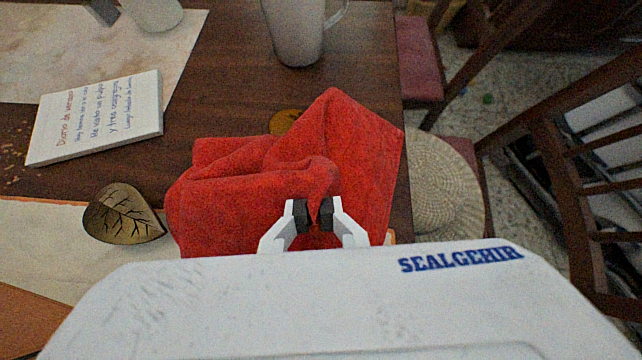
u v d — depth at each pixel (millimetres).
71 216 221
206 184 147
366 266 90
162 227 199
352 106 215
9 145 256
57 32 336
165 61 307
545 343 66
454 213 382
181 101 279
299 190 141
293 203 138
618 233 310
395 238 208
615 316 280
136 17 311
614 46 1221
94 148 243
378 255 94
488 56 524
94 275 198
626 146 635
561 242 883
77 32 335
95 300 85
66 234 214
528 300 75
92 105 265
